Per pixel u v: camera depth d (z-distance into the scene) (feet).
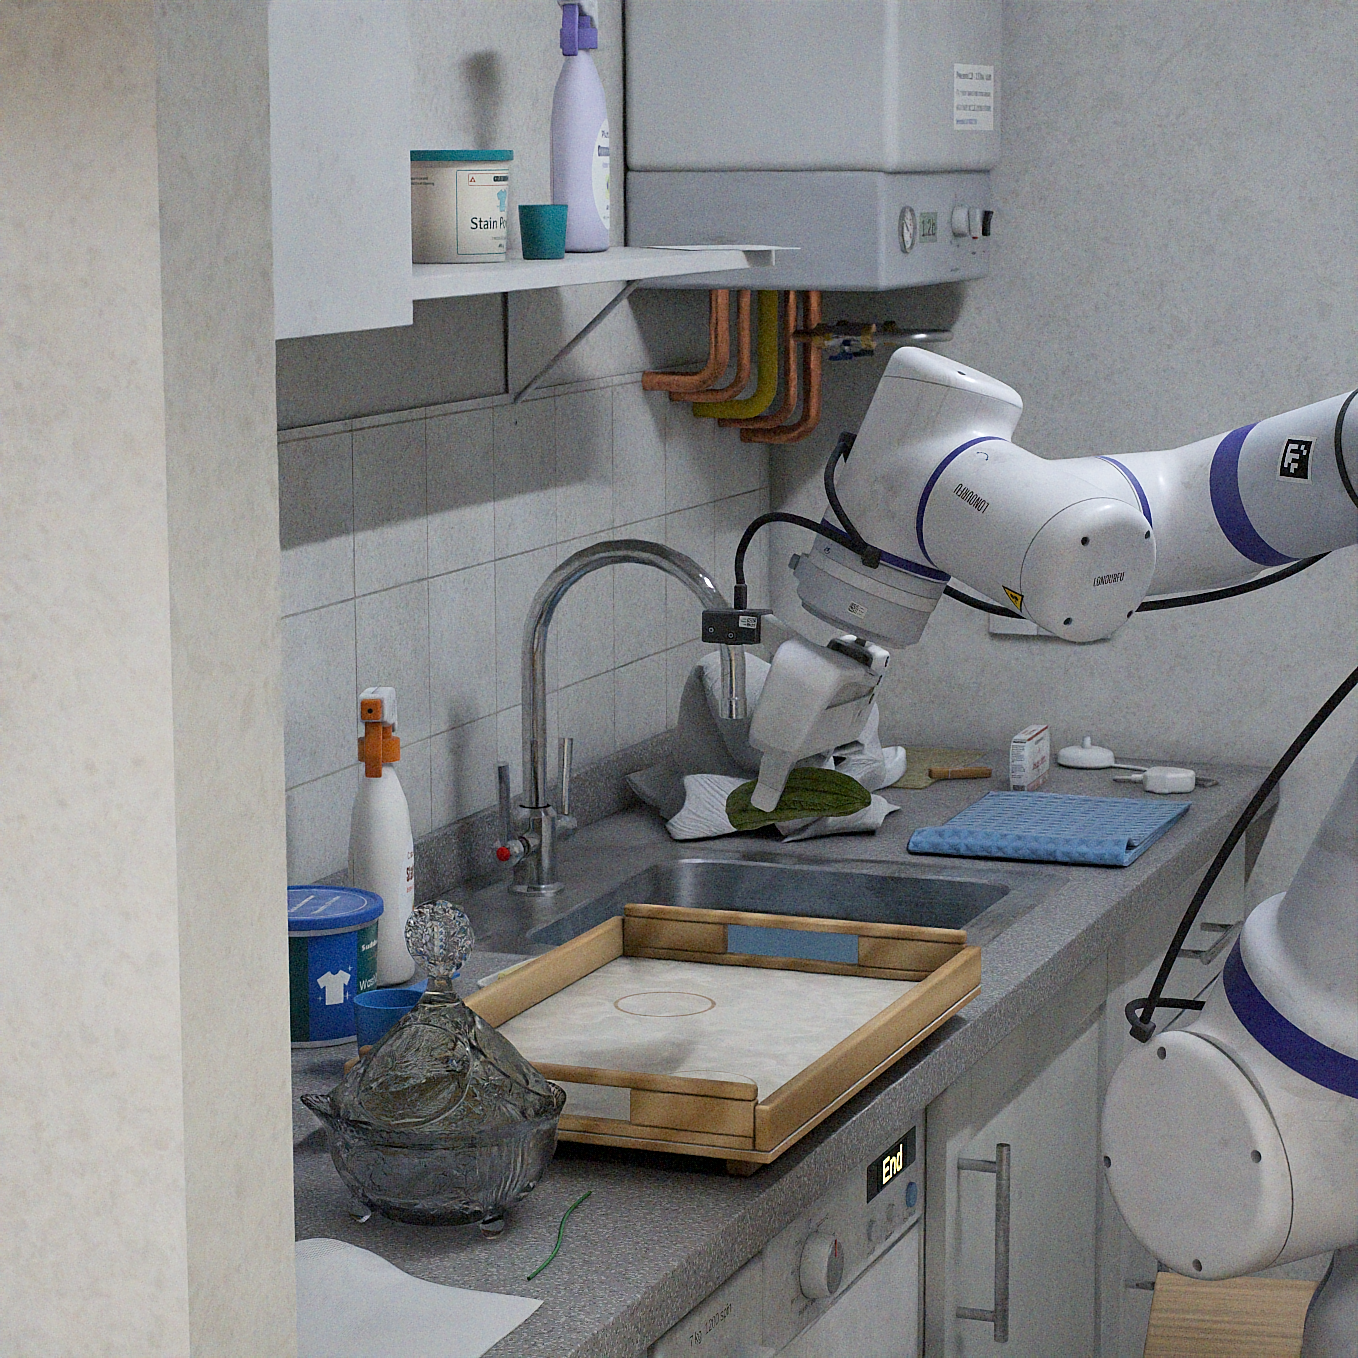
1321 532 7.385
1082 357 12.760
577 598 11.536
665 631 12.307
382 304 7.826
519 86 10.937
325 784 9.871
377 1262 6.978
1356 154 12.284
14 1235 5.032
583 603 11.587
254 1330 5.133
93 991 4.922
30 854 4.928
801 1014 8.708
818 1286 8.226
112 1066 4.928
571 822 10.708
